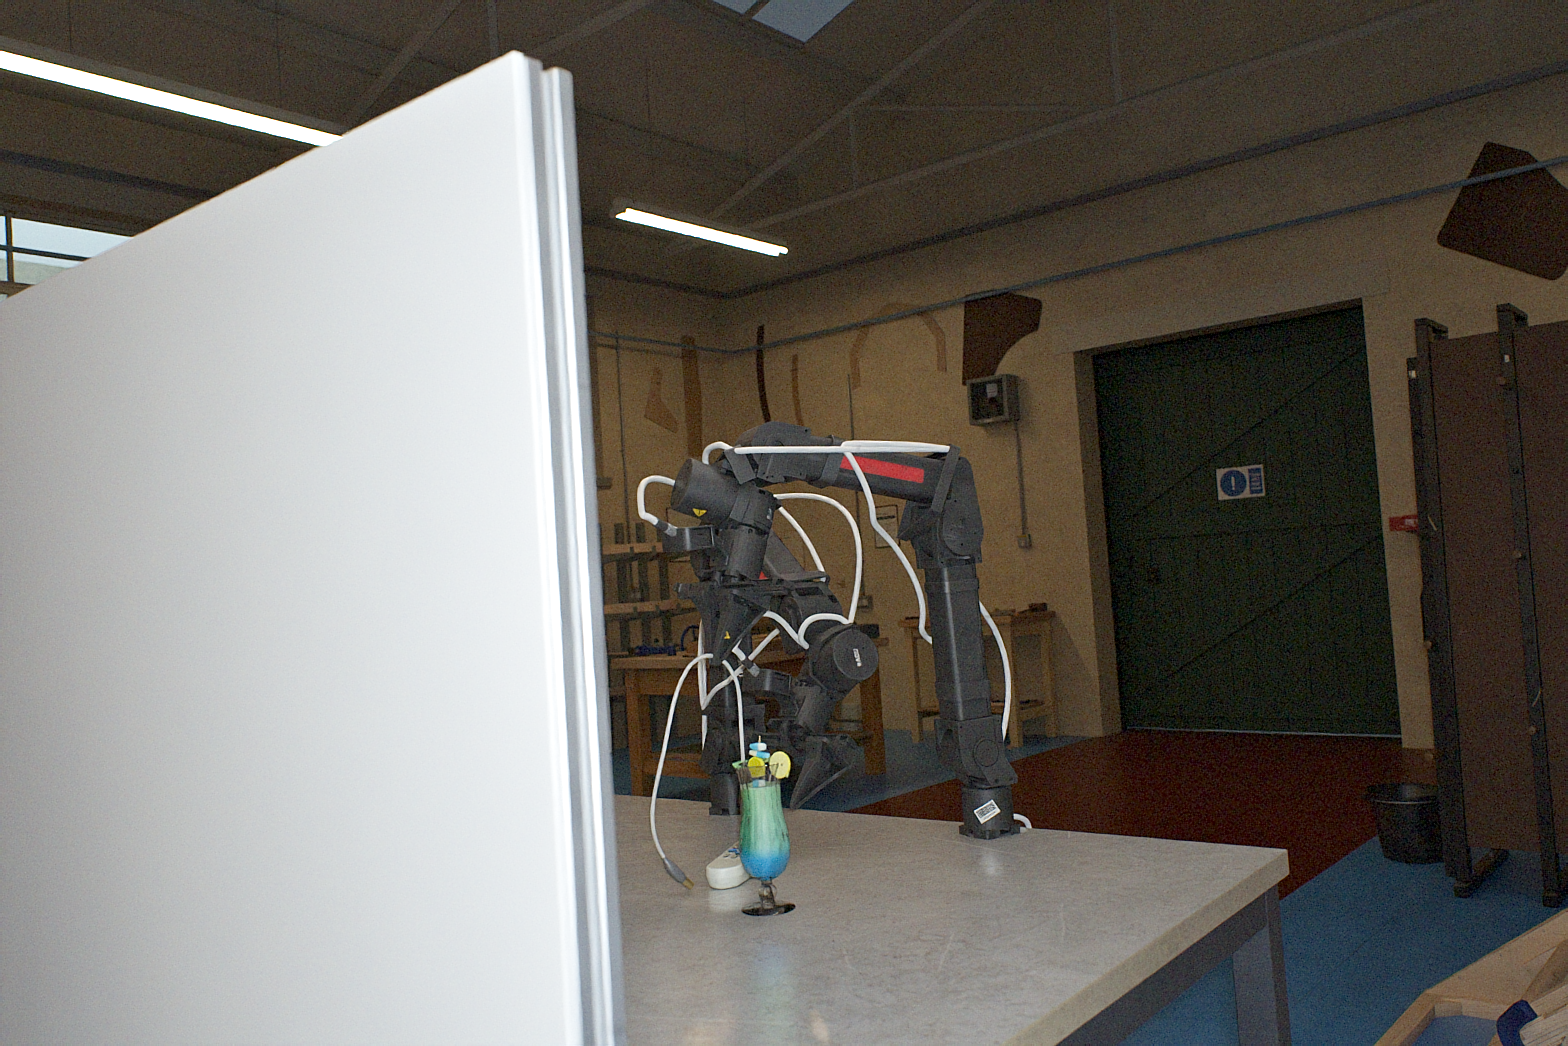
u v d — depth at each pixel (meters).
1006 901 1.199
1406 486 7.073
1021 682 8.685
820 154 9.758
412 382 0.627
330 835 0.674
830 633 1.490
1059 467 8.488
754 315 10.309
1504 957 3.045
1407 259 7.067
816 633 1.533
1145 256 8.001
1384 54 7.146
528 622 0.571
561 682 0.568
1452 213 6.911
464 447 0.601
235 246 0.737
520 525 0.575
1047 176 8.542
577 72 7.919
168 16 6.511
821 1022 0.906
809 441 1.422
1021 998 0.929
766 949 1.094
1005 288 8.673
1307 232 7.422
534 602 0.569
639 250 9.910
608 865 0.581
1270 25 7.562
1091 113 7.578
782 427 1.410
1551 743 3.974
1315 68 7.392
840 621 1.500
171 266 0.786
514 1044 0.577
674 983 1.017
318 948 0.681
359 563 0.657
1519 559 4.058
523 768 0.574
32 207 6.723
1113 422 8.638
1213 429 8.180
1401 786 4.771
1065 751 7.738
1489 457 4.147
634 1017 0.943
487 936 0.590
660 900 1.290
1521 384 4.102
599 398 9.462
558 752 0.563
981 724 1.479
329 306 0.674
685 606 9.969
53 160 6.480
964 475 1.482
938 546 1.478
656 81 8.250
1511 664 4.062
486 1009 0.590
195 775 0.767
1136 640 8.533
